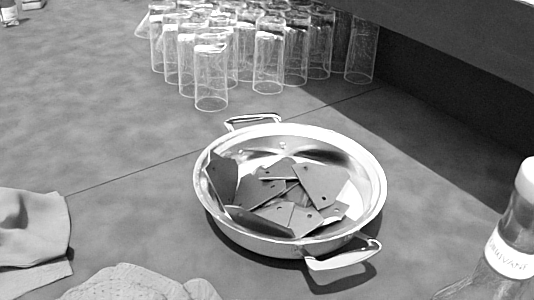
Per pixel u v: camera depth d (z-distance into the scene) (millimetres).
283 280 545
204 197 573
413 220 643
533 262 239
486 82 818
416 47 929
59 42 1163
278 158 732
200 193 575
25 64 1041
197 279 499
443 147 808
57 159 728
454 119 898
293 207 607
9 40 1174
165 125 832
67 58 1075
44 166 711
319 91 972
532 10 468
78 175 696
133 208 640
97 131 805
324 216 609
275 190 633
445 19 568
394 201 677
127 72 1016
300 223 591
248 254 578
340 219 636
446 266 569
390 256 583
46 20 1315
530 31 478
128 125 826
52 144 764
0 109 858
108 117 847
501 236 246
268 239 511
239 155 700
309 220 590
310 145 718
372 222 637
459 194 696
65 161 725
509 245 241
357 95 967
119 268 478
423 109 927
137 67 1040
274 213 609
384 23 654
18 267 531
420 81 947
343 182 660
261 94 949
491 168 758
